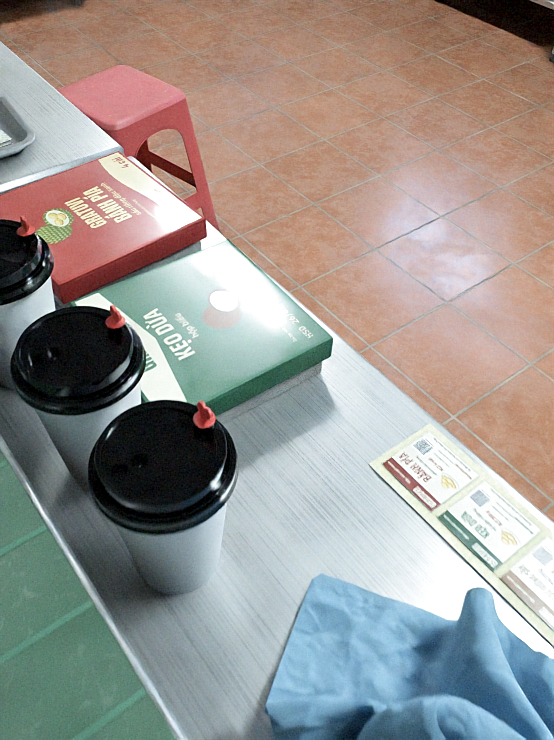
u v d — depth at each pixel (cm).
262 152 247.3
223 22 325.9
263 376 58.3
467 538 53.0
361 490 56.1
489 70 298.8
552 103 279.6
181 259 67.9
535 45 318.3
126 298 63.8
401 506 55.2
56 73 284.8
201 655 46.8
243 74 289.2
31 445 58.1
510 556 52.1
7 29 313.2
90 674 36.2
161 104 176.7
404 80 289.8
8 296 52.5
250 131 257.2
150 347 59.6
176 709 44.4
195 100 272.4
